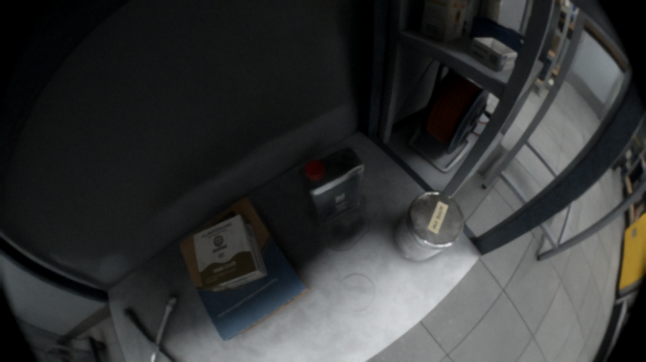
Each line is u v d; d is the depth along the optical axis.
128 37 0.152
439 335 0.447
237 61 0.302
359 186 0.406
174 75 0.250
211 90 0.313
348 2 0.309
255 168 0.524
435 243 0.296
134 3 0.119
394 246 0.430
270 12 0.262
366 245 0.439
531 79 0.272
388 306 0.364
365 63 0.415
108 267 0.383
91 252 0.310
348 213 0.484
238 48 0.285
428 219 0.320
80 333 0.372
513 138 0.790
